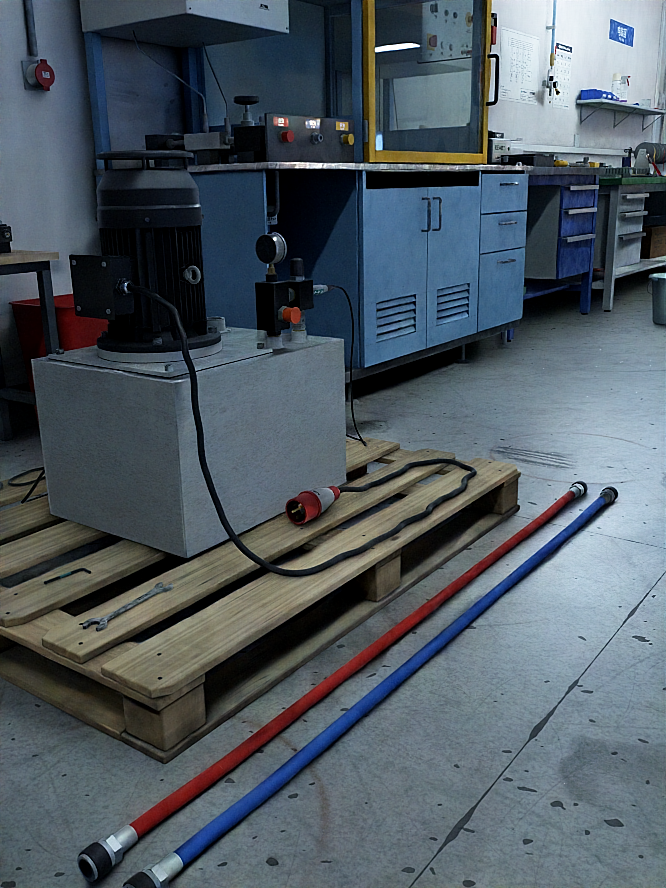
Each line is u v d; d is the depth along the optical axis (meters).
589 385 3.431
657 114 7.615
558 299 5.947
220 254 2.760
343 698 1.371
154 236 1.610
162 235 1.600
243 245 2.693
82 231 3.034
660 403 3.133
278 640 1.519
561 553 1.888
